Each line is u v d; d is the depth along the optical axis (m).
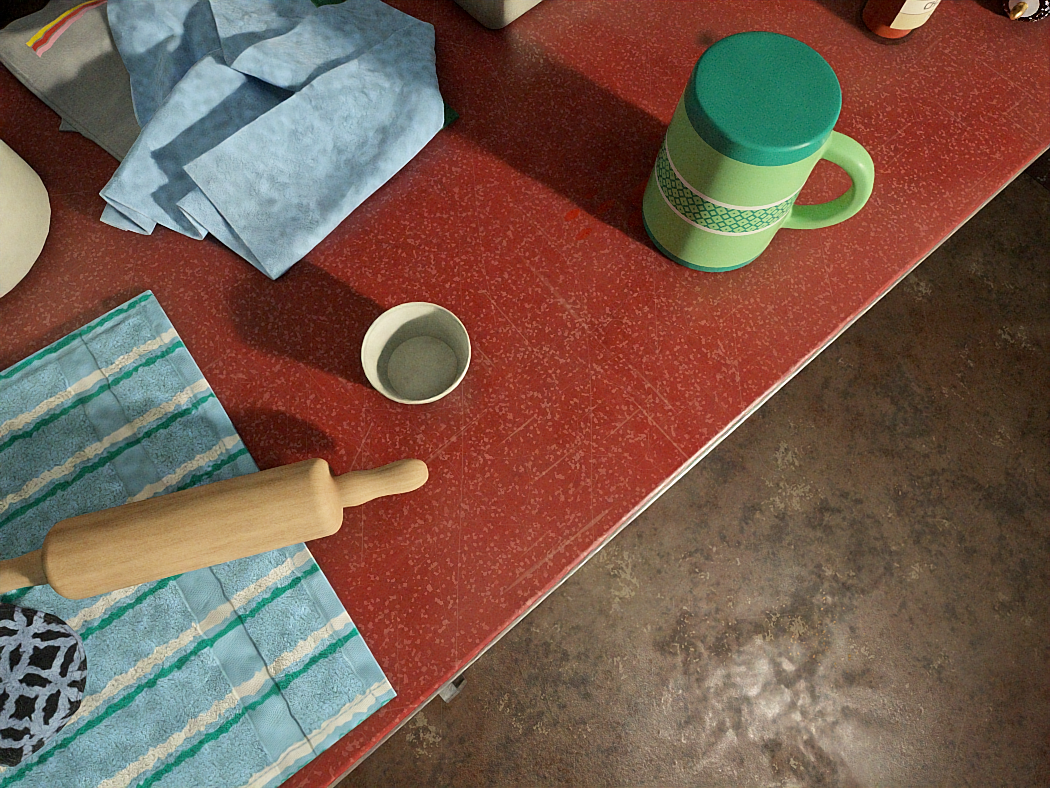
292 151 0.417
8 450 0.367
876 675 1.196
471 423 0.381
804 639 1.214
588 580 1.241
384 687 0.331
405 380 0.386
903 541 1.275
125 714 0.325
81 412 0.375
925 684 1.192
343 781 1.125
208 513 0.316
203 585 0.346
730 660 1.199
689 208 0.369
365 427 0.379
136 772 0.317
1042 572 1.261
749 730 1.162
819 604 1.234
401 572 0.353
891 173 0.444
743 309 0.408
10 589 0.322
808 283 0.415
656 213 0.400
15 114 0.446
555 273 0.414
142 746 0.321
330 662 0.335
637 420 0.384
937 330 1.425
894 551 1.269
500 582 0.353
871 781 1.140
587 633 1.210
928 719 1.173
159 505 0.320
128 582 0.319
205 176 0.399
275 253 0.404
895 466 1.324
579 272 0.415
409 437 0.378
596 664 1.193
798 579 1.248
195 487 0.332
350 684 0.331
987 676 1.199
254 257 0.408
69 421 0.373
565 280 0.413
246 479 0.328
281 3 0.462
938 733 1.166
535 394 0.388
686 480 1.307
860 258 0.422
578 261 0.417
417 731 1.152
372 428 0.379
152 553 0.313
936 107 0.463
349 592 0.349
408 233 0.422
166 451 0.369
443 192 0.432
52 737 0.317
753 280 0.415
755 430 1.343
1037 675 1.201
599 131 0.451
